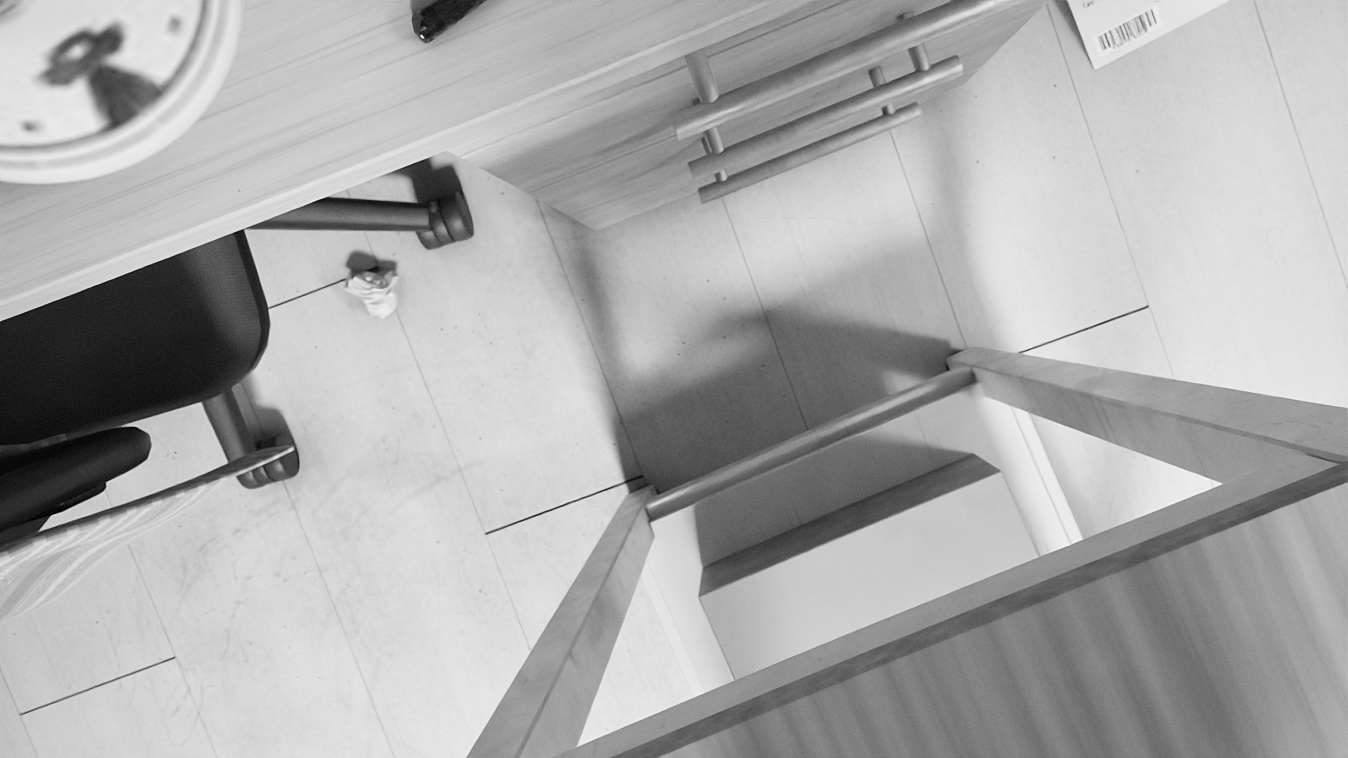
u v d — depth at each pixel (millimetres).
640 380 1133
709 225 1114
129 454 544
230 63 117
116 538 692
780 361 1123
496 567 1160
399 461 1155
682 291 1122
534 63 390
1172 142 1082
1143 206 1089
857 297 1113
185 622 1183
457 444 1150
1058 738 373
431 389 1146
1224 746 371
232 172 399
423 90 393
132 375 687
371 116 395
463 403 1145
